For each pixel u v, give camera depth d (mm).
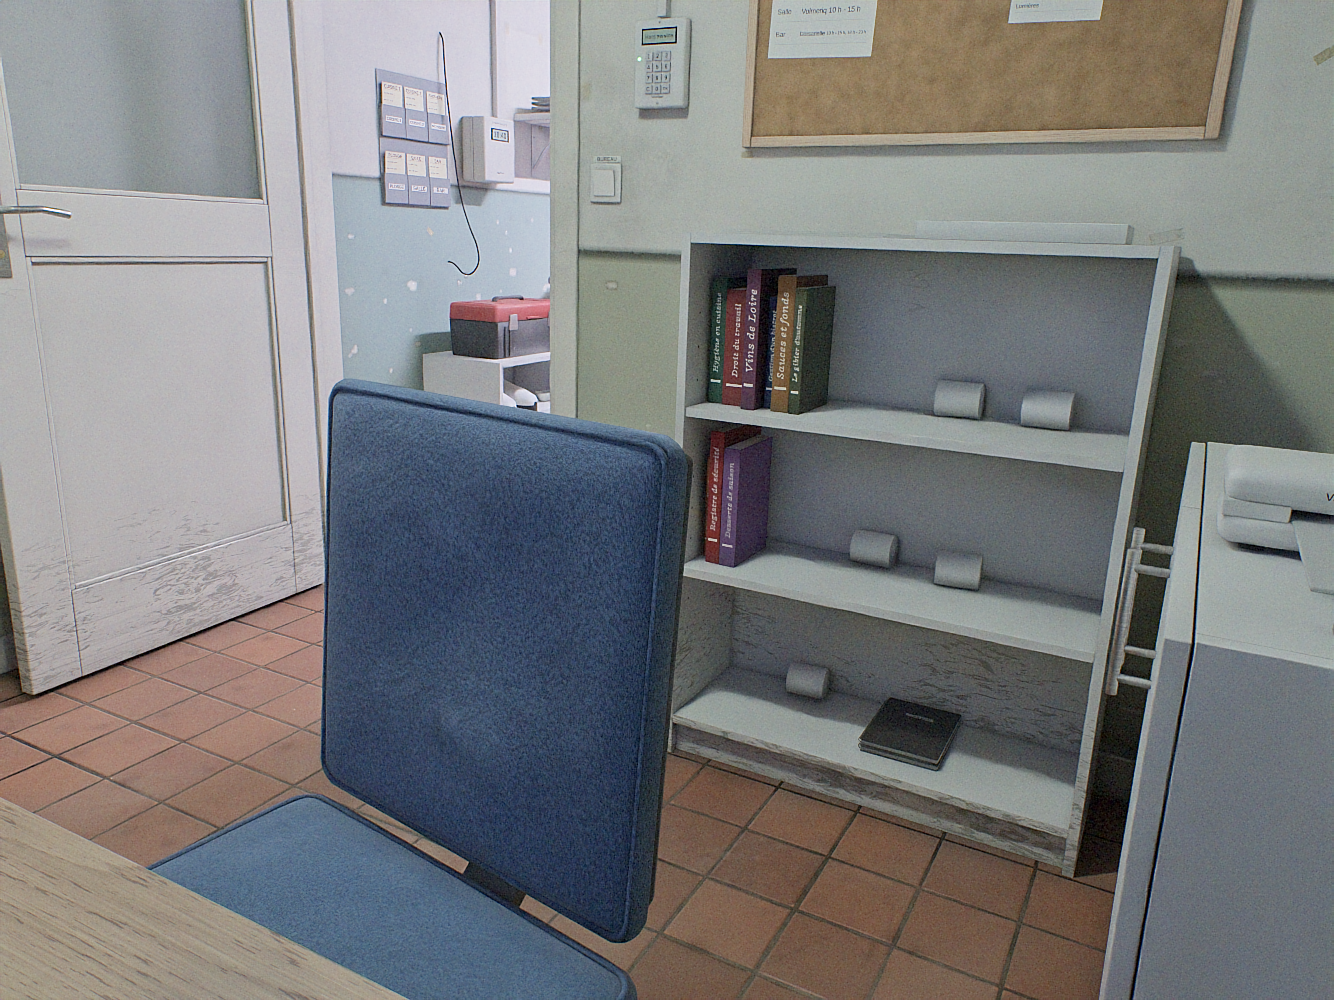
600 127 2161
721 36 1988
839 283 1945
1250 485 882
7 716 2105
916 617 1725
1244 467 891
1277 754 681
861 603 1774
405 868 910
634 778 785
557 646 809
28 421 2075
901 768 1841
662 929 1523
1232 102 1608
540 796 836
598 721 787
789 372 1806
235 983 419
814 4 1873
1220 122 1604
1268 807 691
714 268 1874
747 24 1958
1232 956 724
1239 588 802
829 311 1872
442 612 893
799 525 2098
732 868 1674
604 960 825
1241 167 1621
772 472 2102
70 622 2221
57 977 421
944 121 1807
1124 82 1660
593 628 780
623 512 755
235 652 2443
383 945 811
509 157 3460
